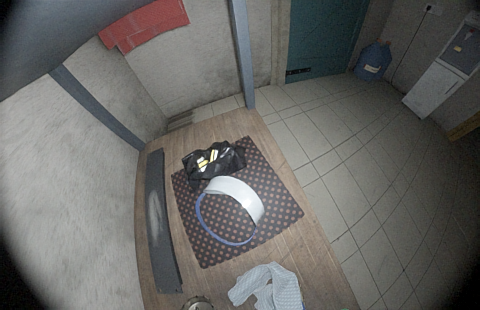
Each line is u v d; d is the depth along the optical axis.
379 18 0.620
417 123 0.578
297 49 0.741
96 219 0.149
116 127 0.309
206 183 0.342
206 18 0.474
